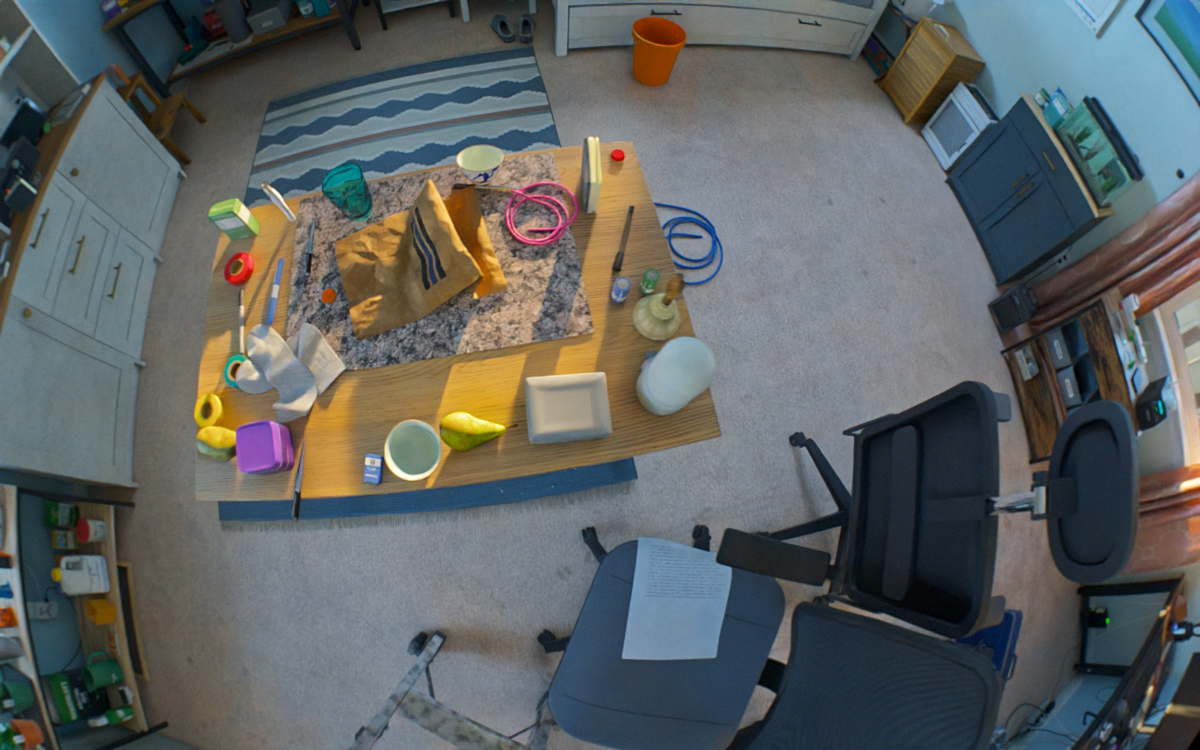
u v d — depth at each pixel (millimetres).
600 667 757
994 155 1423
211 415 671
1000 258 1510
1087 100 788
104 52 1471
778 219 1708
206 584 1175
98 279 1248
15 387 782
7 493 685
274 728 973
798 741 485
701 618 786
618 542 1269
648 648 764
